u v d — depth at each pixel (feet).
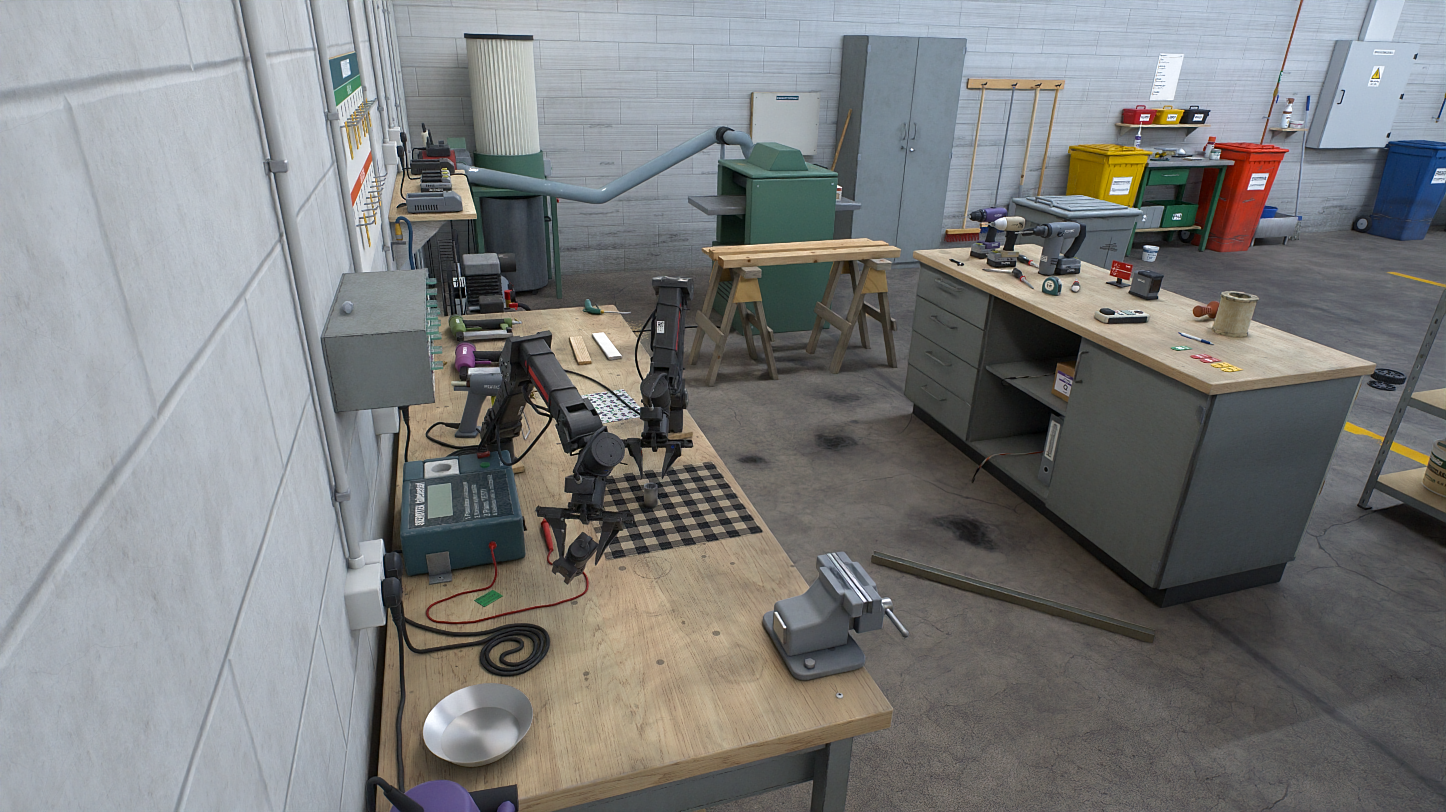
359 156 6.503
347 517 3.856
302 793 2.638
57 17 1.518
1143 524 9.627
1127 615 9.673
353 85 6.687
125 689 1.479
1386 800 7.356
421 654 4.456
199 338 2.128
